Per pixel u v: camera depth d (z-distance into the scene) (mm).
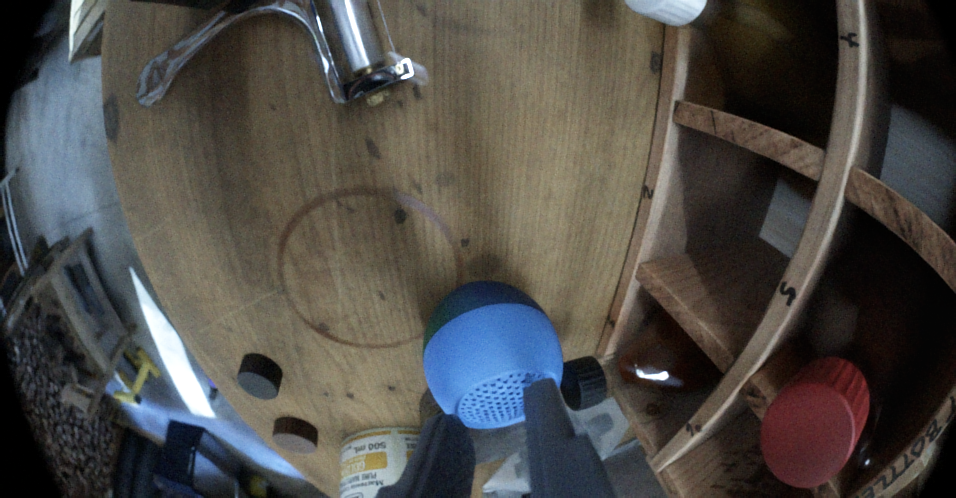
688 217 177
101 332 726
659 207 166
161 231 105
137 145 81
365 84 99
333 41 99
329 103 110
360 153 124
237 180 111
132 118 73
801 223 173
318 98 108
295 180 121
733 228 200
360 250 145
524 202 156
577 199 163
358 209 136
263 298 142
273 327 152
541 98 132
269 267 135
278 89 100
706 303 145
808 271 73
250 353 156
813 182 156
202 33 69
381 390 199
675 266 178
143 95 68
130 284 814
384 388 198
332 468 250
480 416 129
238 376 142
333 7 82
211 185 107
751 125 93
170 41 67
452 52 114
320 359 172
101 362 534
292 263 138
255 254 130
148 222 99
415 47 109
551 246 174
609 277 199
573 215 168
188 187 103
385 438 213
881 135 62
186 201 105
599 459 51
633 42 127
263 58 92
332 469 251
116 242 707
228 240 122
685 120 130
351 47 91
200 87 86
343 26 86
